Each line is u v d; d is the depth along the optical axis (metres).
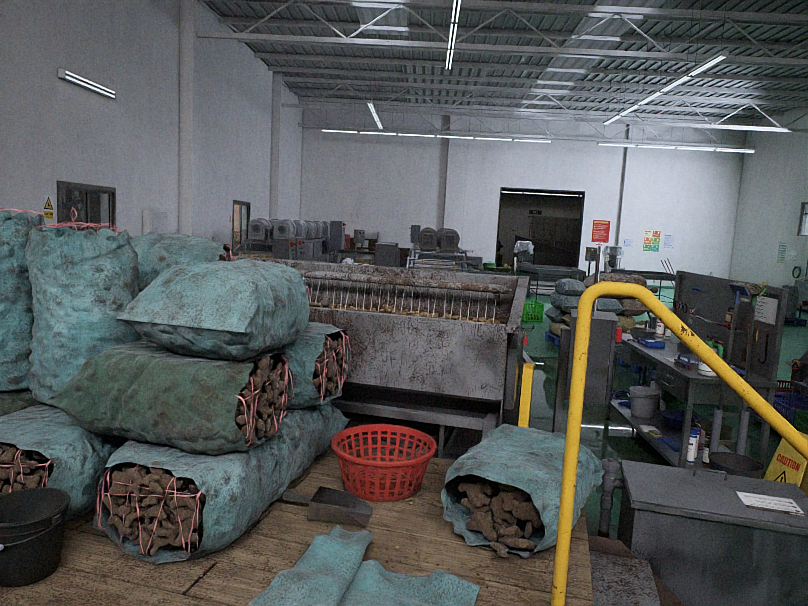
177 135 10.832
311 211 21.559
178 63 10.700
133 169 9.294
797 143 17.809
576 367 1.445
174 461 1.679
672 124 16.881
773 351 3.975
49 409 2.053
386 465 2.018
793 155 17.971
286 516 1.954
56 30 7.222
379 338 2.548
